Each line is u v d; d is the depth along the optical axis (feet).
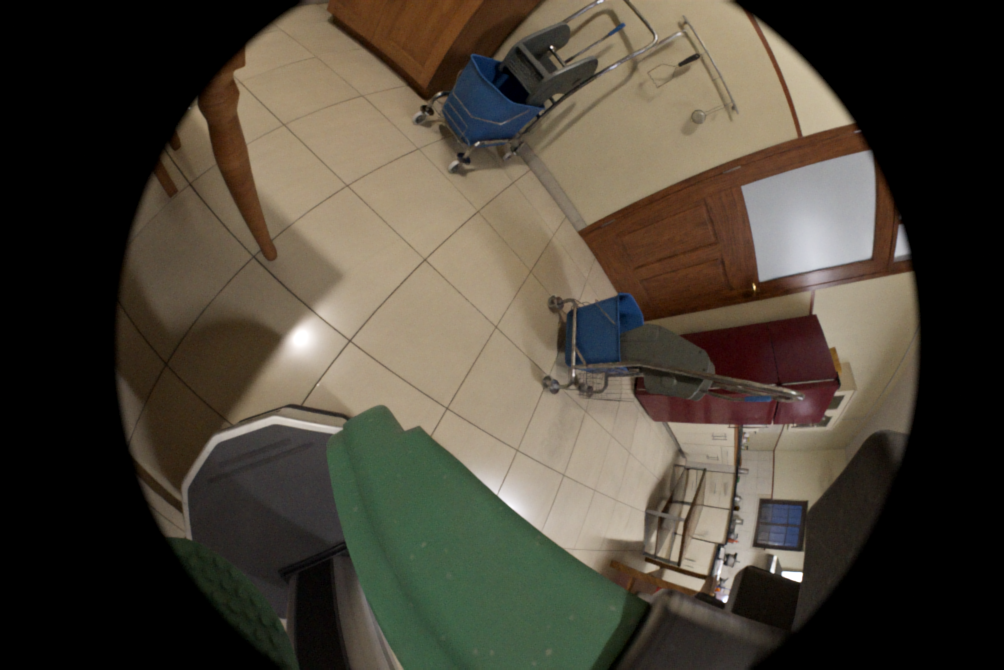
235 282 1.345
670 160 3.118
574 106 3.058
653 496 6.841
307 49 1.386
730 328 4.914
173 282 0.889
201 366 1.090
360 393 2.065
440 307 2.759
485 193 3.456
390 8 1.352
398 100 2.500
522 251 3.843
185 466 0.817
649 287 5.508
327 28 1.460
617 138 3.237
